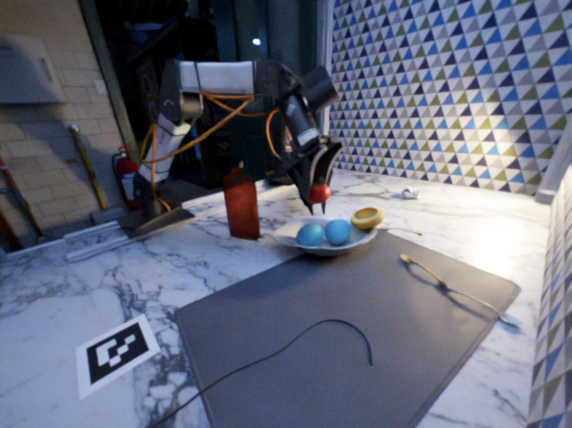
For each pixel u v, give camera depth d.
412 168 1.064
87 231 0.701
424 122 0.974
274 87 0.456
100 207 1.806
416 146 1.024
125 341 0.362
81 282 0.505
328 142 0.463
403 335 0.343
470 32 0.795
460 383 0.282
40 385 0.308
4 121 1.371
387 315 0.377
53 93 1.383
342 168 1.335
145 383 0.302
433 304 0.393
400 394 0.273
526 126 0.769
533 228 0.607
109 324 0.395
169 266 0.542
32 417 0.274
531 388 0.271
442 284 0.431
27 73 1.296
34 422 0.269
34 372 0.324
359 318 0.375
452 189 0.917
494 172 0.863
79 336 0.376
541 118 0.740
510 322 0.348
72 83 1.517
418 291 0.422
